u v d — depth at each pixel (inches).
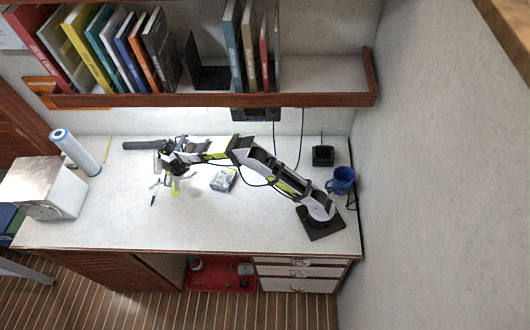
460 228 18.26
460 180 18.30
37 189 40.51
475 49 16.92
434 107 21.74
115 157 52.73
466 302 17.56
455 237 18.80
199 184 48.77
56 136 42.89
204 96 34.58
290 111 48.88
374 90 33.65
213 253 42.17
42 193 40.11
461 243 18.13
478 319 16.43
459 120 18.47
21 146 51.58
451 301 19.20
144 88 35.54
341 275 51.28
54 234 44.87
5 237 65.51
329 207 40.87
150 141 52.22
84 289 70.01
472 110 17.15
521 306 13.38
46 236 44.74
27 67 43.79
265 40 30.05
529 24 13.74
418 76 24.55
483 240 16.06
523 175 13.33
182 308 66.73
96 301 68.38
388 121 32.09
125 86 36.41
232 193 47.53
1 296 69.94
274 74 38.11
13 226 63.43
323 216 40.69
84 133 55.78
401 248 27.97
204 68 39.31
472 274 17.01
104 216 46.22
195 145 40.06
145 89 35.72
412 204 25.53
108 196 48.23
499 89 14.93
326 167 49.56
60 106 36.93
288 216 44.85
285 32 37.62
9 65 43.63
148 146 52.33
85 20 31.35
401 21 28.52
